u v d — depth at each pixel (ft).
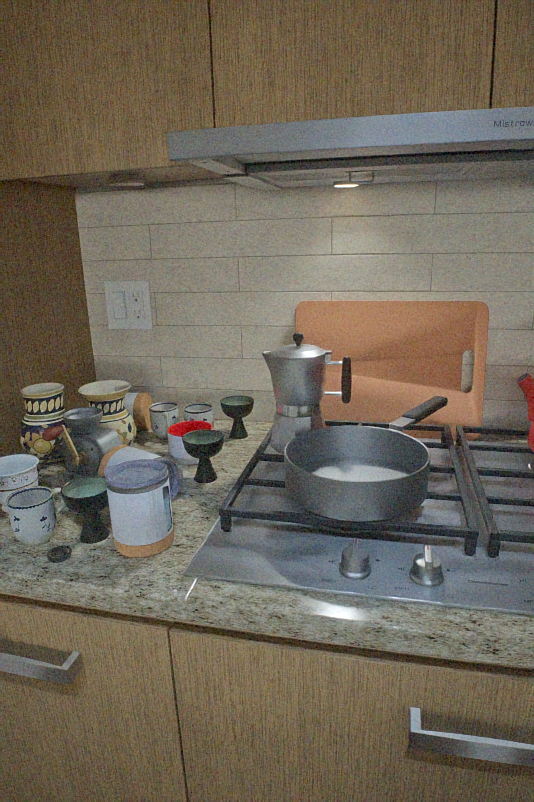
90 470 3.052
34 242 3.506
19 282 3.382
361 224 3.517
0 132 2.907
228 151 2.038
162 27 2.554
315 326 3.733
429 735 1.933
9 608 2.419
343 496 2.317
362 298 3.659
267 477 3.121
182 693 2.320
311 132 1.950
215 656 2.209
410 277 3.544
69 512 2.799
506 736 1.994
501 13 2.219
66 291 3.889
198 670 2.255
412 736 1.954
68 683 2.310
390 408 3.688
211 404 3.778
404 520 2.601
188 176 3.494
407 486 2.338
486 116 1.802
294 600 2.069
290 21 2.419
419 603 2.025
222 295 3.884
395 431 2.852
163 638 2.247
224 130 2.018
